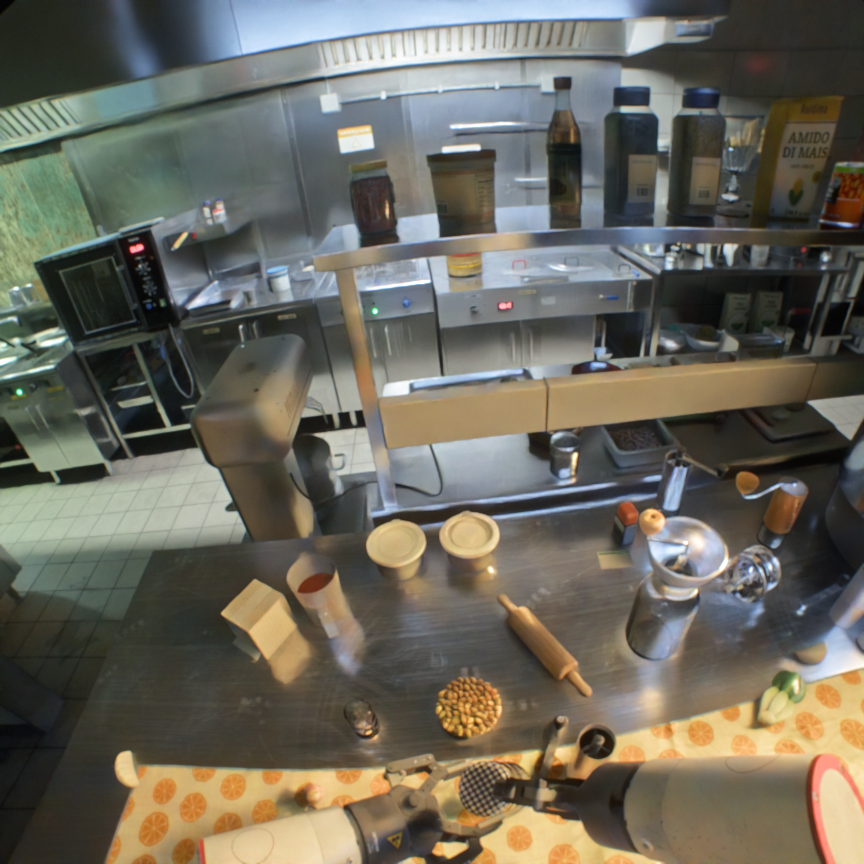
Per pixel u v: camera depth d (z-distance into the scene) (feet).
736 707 2.014
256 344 4.071
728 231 2.309
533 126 8.454
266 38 4.780
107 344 8.176
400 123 8.299
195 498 8.472
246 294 8.026
